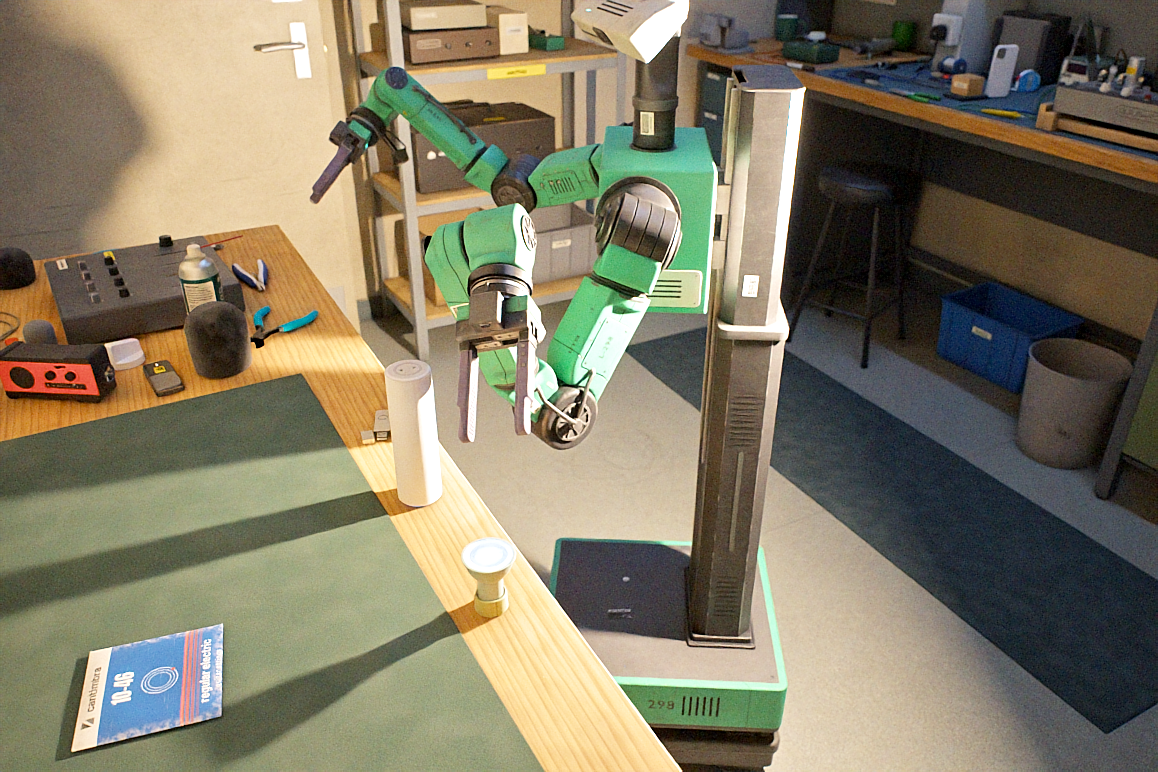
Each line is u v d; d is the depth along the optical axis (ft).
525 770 2.295
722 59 11.068
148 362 4.235
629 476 8.361
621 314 3.867
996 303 10.552
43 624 2.733
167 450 3.564
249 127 9.185
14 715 2.436
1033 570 7.225
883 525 7.719
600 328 3.824
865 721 5.941
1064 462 8.459
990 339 9.788
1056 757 5.705
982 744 5.788
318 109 9.431
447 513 3.242
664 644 5.438
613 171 4.001
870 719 5.955
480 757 2.328
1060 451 8.411
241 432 3.682
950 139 11.047
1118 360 8.430
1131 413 7.629
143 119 8.700
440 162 9.642
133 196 8.947
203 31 8.623
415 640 2.684
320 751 2.341
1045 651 6.465
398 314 11.426
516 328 3.046
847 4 12.144
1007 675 6.292
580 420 3.867
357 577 2.924
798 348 10.664
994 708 6.040
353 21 9.578
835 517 7.834
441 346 10.657
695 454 8.687
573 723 2.440
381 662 2.608
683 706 5.243
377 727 2.408
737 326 4.469
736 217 4.242
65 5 8.025
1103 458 8.666
